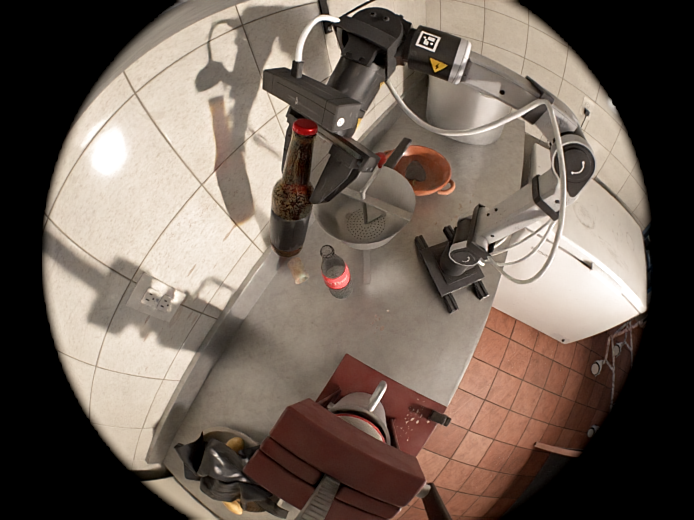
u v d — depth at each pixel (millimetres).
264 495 326
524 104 166
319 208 511
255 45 276
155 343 359
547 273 772
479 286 523
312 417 170
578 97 503
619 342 916
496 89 171
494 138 742
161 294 342
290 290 607
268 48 300
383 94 724
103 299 233
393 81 736
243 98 327
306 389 492
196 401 492
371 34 160
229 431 428
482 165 720
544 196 243
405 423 425
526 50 521
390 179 527
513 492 678
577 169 163
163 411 408
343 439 155
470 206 651
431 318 529
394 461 149
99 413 199
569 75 450
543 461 737
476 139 743
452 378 460
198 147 305
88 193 167
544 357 1110
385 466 136
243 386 506
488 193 665
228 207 419
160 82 189
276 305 593
